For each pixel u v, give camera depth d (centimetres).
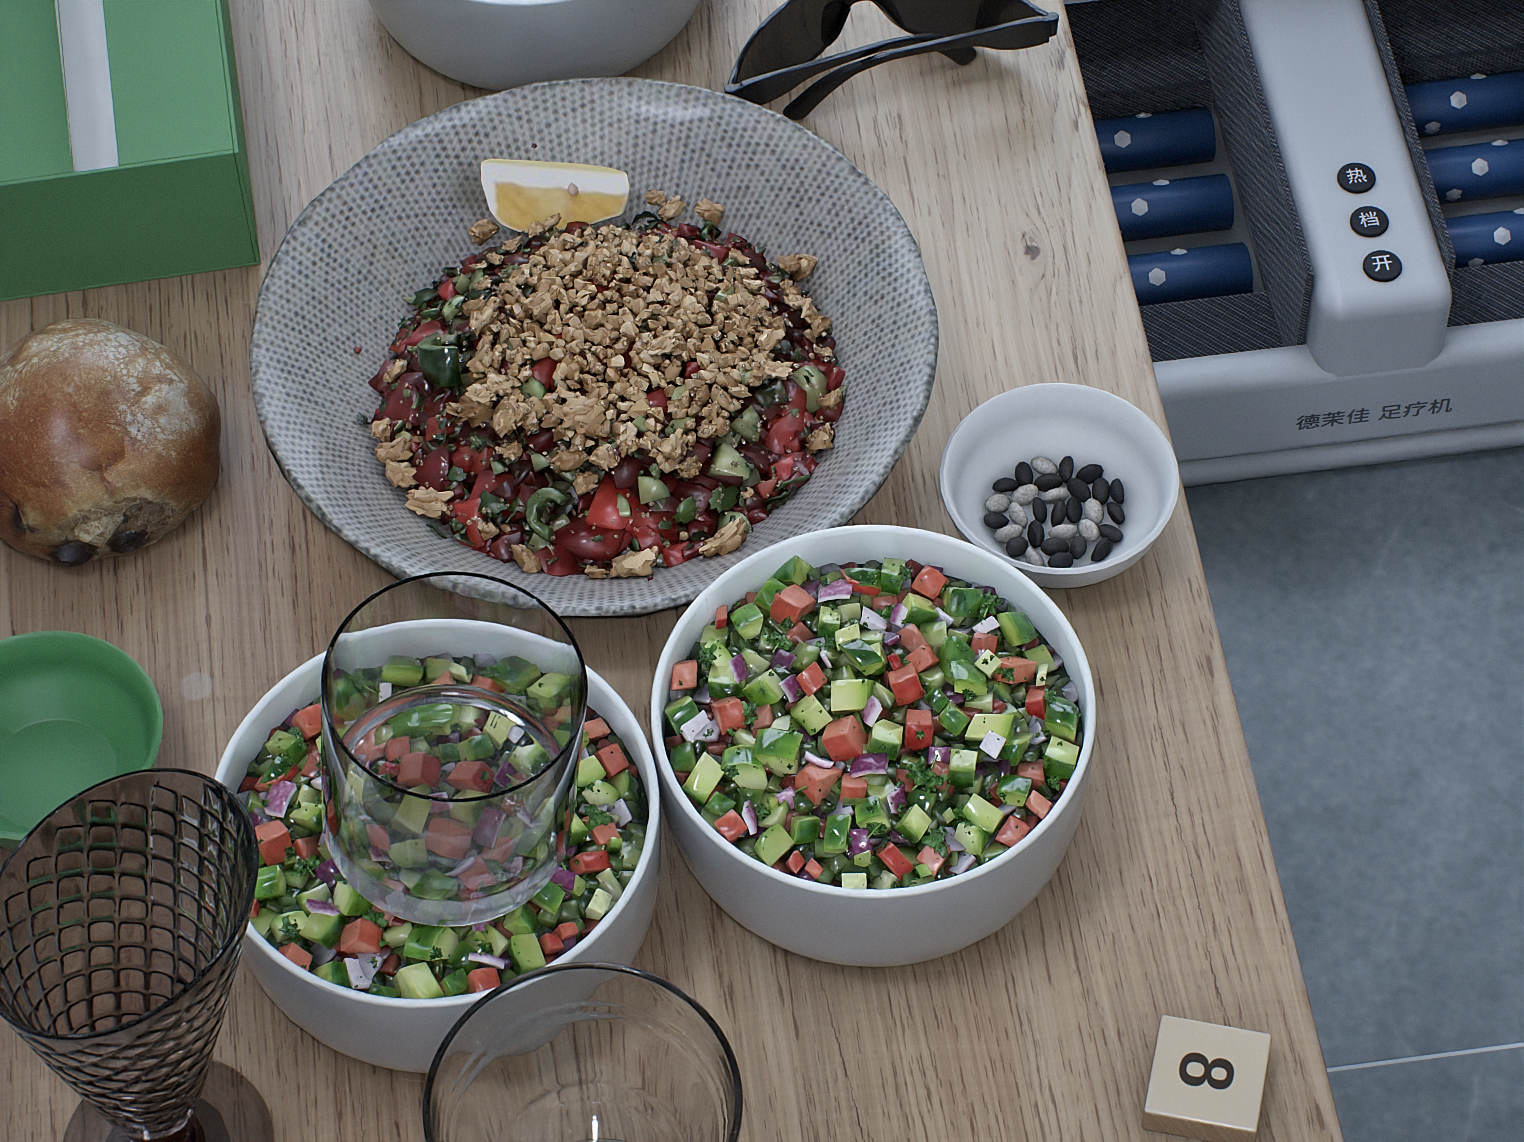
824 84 162.6
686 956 141.0
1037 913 141.7
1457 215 215.3
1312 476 208.7
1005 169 162.5
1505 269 208.9
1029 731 139.5
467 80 164.2
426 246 157.6
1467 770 197.8
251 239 159.0
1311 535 206.5
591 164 159.1
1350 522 206.9
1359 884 194.0
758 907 137.2
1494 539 206.1
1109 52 218.6
